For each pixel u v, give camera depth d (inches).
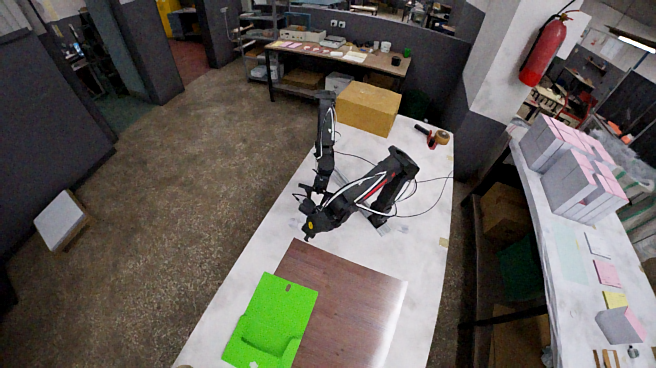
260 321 27.82
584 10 170.50
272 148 100.28
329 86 113.99
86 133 74.79
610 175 33.94
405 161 24.57
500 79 58.04
